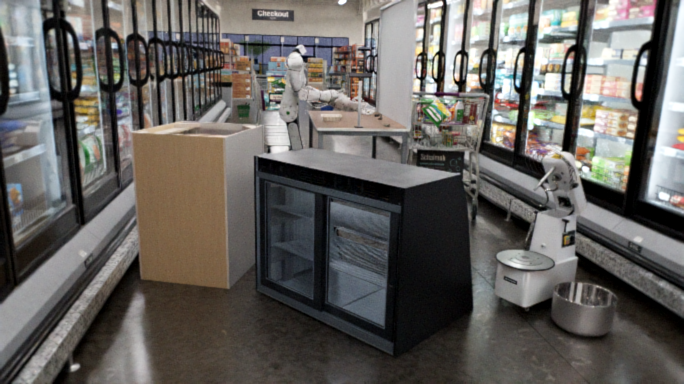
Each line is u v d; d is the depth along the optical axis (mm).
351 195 2406
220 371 2250
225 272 3038
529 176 4493
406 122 4135
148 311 2762
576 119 3892
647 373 2323
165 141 2916
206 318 2704
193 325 2630
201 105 8061
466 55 5910
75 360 2301
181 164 2931
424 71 7478
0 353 1779
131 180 3846
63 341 2069
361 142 8787
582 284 2846
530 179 4444
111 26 3425
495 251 3798
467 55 5881
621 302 3024
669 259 2830
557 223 2900
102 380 2165
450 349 2474
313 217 2609
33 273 2233
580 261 3648
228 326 2630
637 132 3181
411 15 3970
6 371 1771
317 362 2337
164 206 3013
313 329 2623
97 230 2929
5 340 1835
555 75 4382
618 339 2608
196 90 7596
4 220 1979
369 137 9399
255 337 2533
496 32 5199
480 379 2244
